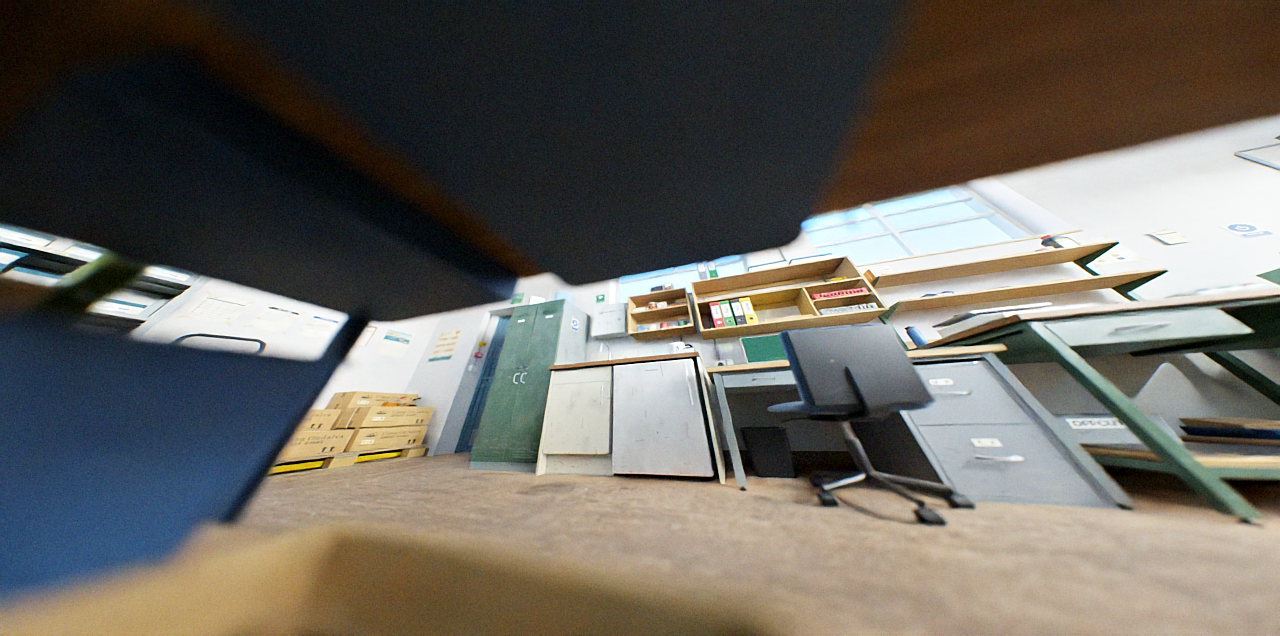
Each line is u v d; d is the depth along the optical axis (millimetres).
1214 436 1044
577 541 686
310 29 161
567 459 1535
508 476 1482
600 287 2977
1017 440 923
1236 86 271
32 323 197
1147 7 215
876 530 696
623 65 182
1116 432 1044
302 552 215
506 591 158
